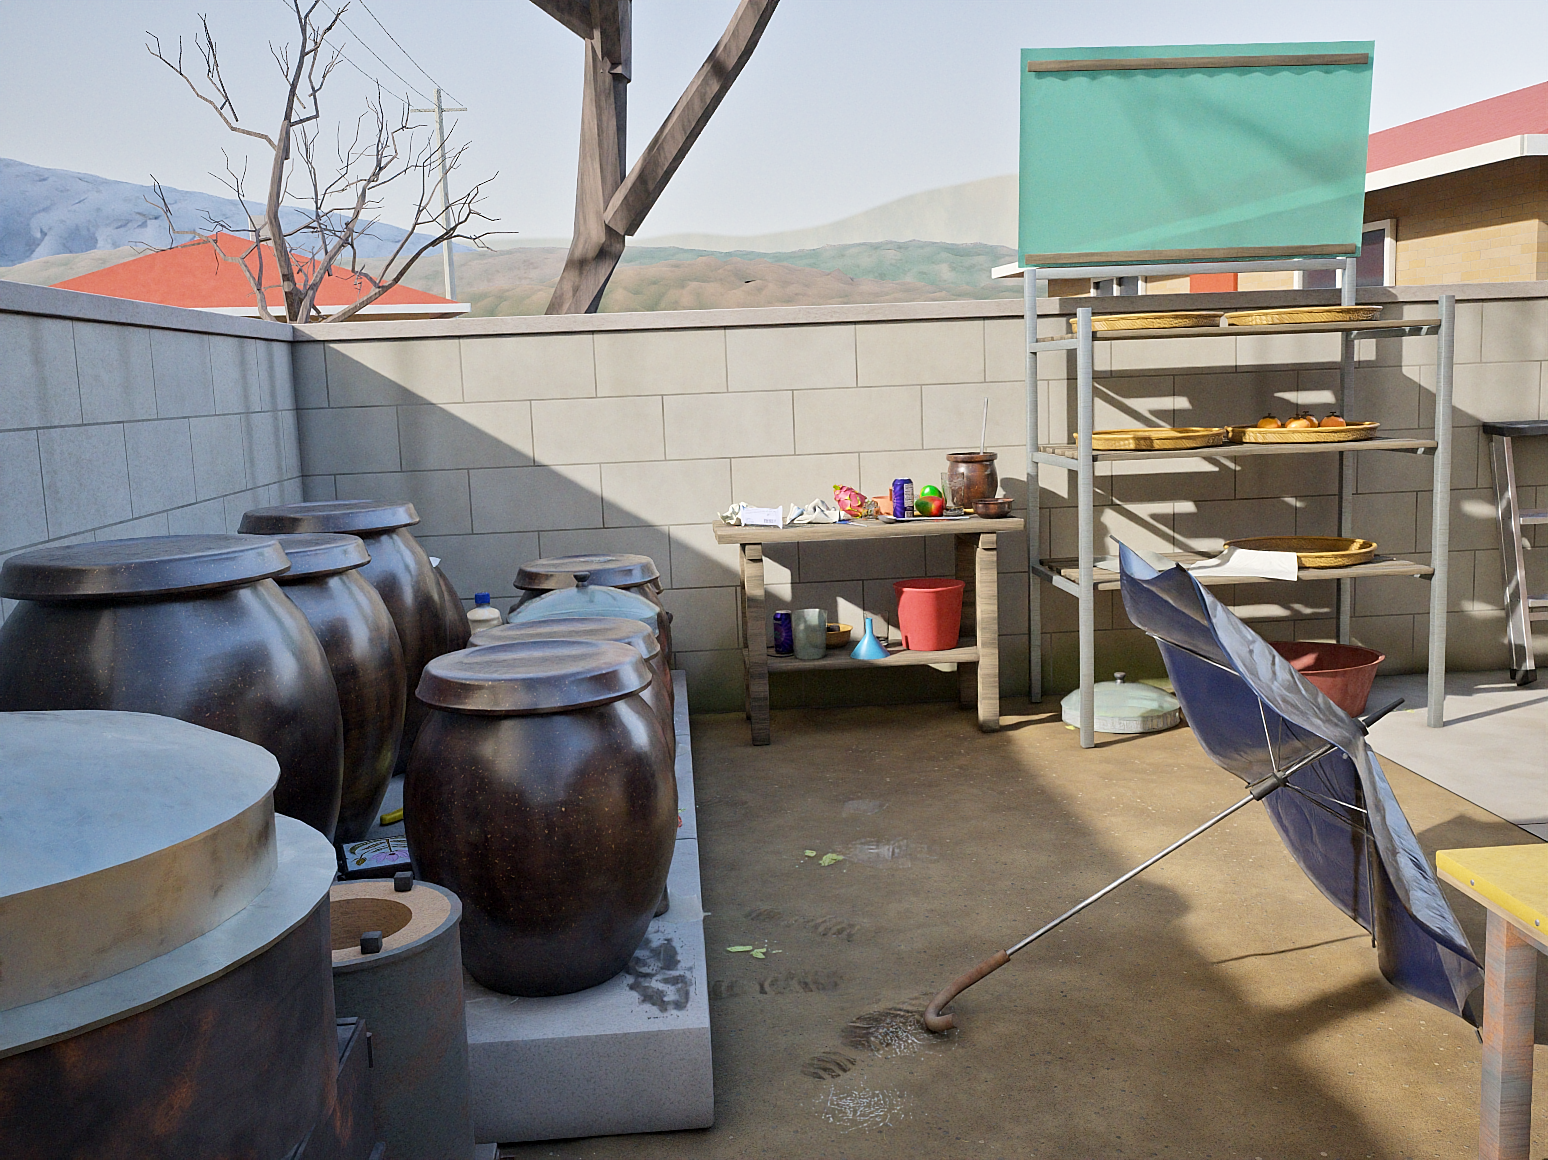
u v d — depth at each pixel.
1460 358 4.361
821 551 4.293
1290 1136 1.858
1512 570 4.278
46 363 2.471
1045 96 4.031
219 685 1.905
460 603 3.789
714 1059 2.129
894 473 4.277
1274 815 2.574
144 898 0.962
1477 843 2.937
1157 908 2.654
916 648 4.047
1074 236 4.131
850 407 4.240
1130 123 4.069
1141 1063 2.068
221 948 0.994
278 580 2.485
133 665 1.863
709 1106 1.917
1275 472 4.366
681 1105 1.913
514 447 4.182
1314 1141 1.845
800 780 3.591
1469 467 4.411
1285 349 4.316
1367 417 4.364
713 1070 2.091
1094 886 2.774
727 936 2.598
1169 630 2.404
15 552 2.321
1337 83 4.087
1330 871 2.437
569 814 1.899
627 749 1.964
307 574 2.480
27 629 1.903
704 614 4.292
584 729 1.934
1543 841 2.929
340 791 2.140
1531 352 4.375
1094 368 4.280
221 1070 0.982
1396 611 4.457
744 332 4.186
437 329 4.107
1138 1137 1.872
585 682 1.928
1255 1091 1.976
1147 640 4.409
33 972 0.906
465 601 4.233
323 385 4.116
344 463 4.151
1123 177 4.107
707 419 4.213
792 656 4.038
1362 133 4.127
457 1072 1.654
